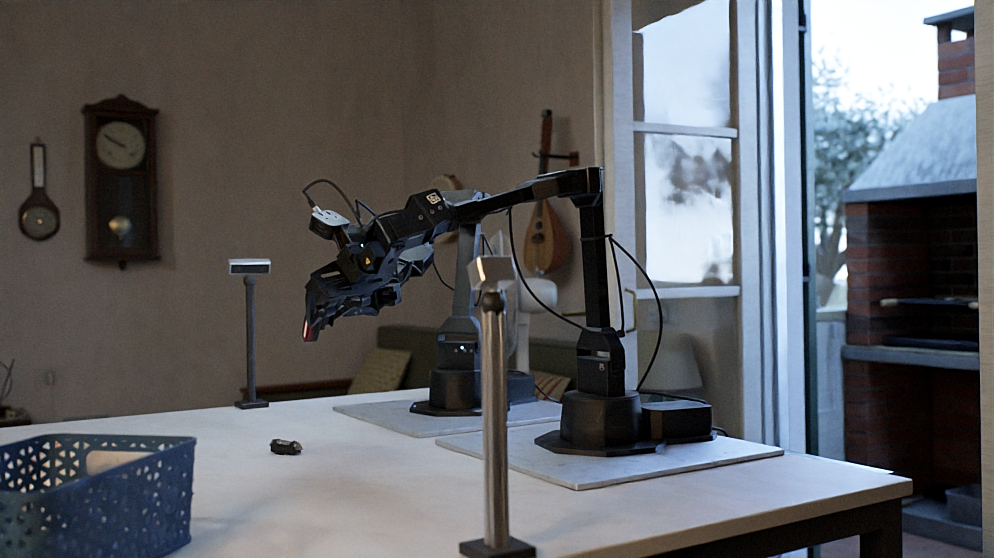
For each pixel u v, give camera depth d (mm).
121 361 4221
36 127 4044
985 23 1685
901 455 4302
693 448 1452
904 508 4079
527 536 1027
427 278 4763
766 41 3021
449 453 1495
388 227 1321
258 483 1306
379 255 1347
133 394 4248
